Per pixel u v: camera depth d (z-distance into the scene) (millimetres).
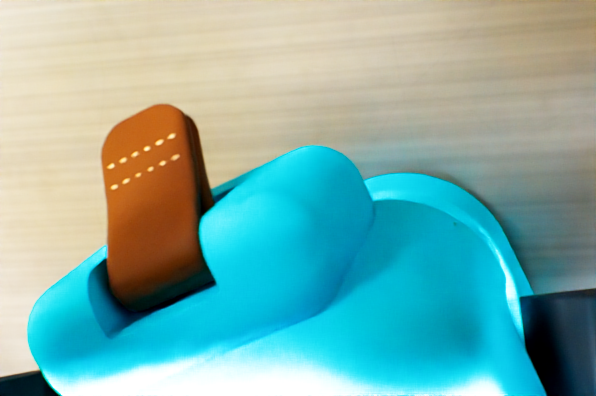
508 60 118
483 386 86
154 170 94
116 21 127
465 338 86
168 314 88
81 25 128
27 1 129
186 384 88
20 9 129
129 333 88
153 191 93
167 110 96
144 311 94
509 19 117
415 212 107
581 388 97
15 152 135
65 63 130
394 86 122
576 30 116
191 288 90
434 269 94
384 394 82
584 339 94
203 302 85
